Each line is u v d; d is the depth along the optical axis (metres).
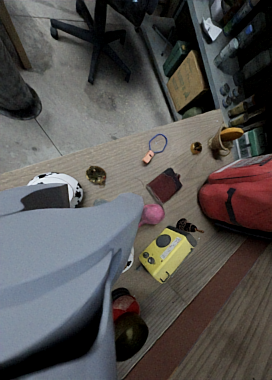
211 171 0.488
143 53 1.144
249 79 1.011
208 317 0.295
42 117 0.857
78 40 0.914
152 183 0.336
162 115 1.289
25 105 0.754
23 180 0.239
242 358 0.227
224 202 0.360
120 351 0.252
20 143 0.818
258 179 0.297
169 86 1.151
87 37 0.865
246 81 1.029
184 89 1.068
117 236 0.056
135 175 0.343
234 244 0.454
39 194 0.085
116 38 0.964
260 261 0.366
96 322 0.065
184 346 0.268
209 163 0.479
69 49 0.894
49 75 0.856
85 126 0.980
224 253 0.437
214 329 0.275
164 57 1.133
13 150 0.806
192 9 0.763
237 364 0.223
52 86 0.868
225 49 0.785
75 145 0.960
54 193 0.101
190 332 0.284
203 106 1.186
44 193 0.090
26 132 0.827
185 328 0.294
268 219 0.289
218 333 0.267
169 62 1.063
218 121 0.482
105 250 0.050
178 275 0.429
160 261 0.304
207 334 0.272
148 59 1.170
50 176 0.222
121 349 0.256
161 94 1.264
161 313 0.344
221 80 0.915
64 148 0.929
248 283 0.328
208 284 0.362
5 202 0.061
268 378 0.200
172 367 0.248
